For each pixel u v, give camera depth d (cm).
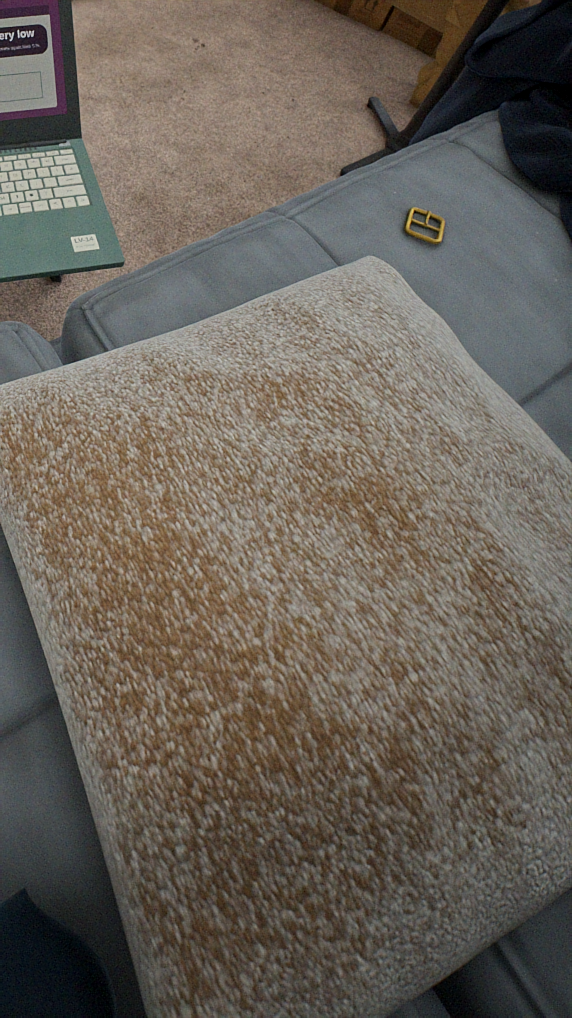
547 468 36.7
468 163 72.2
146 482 36.9
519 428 38.9
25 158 77.4
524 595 31.0
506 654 29.5
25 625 41.1
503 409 40.3
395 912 24.3
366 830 25.3
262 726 27.7
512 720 27.7
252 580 32.3
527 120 75.9
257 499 35.7
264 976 23.8
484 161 73.5
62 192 73.0
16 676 39.5
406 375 40.3
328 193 70.4
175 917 25.7
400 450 36.6
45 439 41.0
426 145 77.1
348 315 44.6
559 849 25.5
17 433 41.8
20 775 36.1
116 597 33.0
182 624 31.6
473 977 30.9
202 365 42.8
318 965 23.7
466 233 64.3
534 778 26.4
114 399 41.9
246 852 25.7
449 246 63.2
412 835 24.9
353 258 63.3
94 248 66.9
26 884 32.7
